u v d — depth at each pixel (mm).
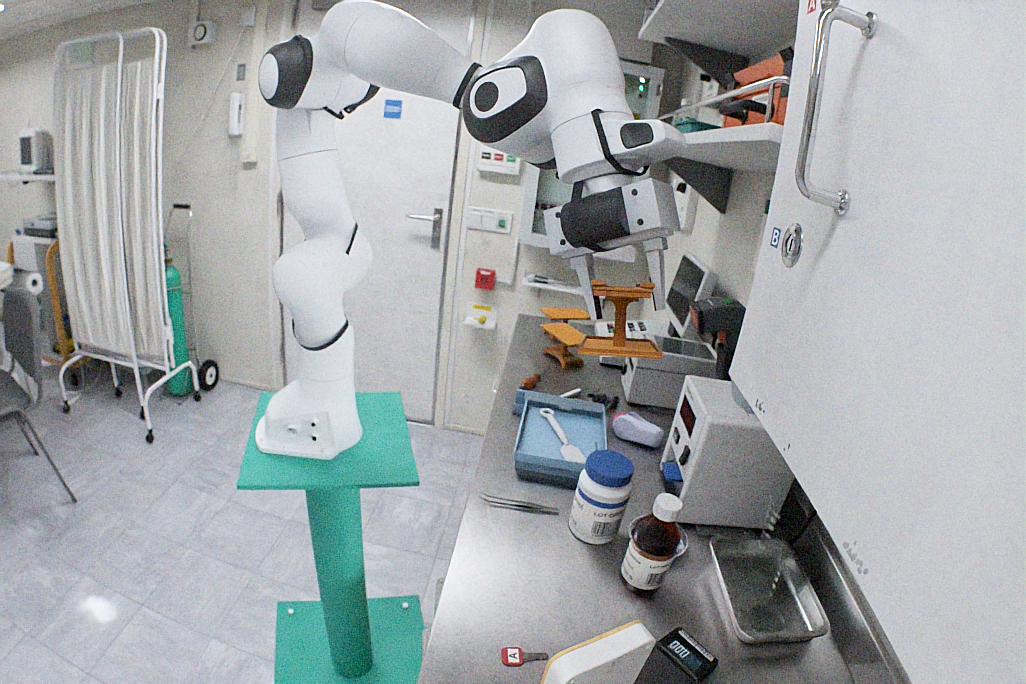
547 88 453
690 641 470
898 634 162
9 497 1374
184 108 2111
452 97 628
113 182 1704
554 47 442
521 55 467
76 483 1587
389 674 1240
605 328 1383
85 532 1385
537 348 1255
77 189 1746
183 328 2285
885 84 222
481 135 498
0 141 2237
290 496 1892
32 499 1417
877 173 235
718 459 643
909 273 204
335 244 812
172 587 1320
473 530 635
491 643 472
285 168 745
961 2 150
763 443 628
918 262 197
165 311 2007
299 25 1940
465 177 2130
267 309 2456
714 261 1307
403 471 895
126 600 1207
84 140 1633
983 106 147
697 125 914
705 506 671
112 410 2116
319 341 837
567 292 2276
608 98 439
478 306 2337
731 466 645
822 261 298
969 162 159
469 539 618
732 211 1196
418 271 2307
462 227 2216
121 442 1913
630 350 434
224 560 1497
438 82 611
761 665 455
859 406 237
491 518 663
